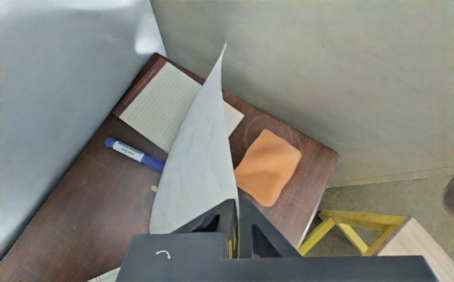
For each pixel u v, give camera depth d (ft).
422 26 0.816
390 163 1.707
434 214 3.323
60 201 1.478
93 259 1.418
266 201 1.508
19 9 0.871
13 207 1.347
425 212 3.322
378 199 3.323
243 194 1.552
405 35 0.871
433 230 3.274
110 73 1.515
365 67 1.088
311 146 1.650
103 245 1.438
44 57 1.055
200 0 1.257
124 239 1.452
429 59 0.903
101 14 1.216
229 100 1.689
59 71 1.162
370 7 0.849
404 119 1.250
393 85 1.095
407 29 0.849
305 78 1.372
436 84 0.979
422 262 0.219
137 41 1.598
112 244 1.442
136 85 1.645
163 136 1.578
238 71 1.679
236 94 2.015
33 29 0.951
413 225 1.747
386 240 1.747
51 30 1.021
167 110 1.619
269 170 1.517
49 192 1.571
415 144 1.381
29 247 1.412
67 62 1.178
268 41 1.263
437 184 3.421
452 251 3.227
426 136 1.276
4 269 1.380
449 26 0.774
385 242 1.736
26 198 1.405
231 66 1.669
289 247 0.332
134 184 1.526
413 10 0.788
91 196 1.495
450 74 0.912
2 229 1.357
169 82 1.664
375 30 0.913
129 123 1.584
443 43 0.829
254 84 1.721
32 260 1.399
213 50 1.609
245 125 1.656
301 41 1.148
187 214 0.971
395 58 0.972
